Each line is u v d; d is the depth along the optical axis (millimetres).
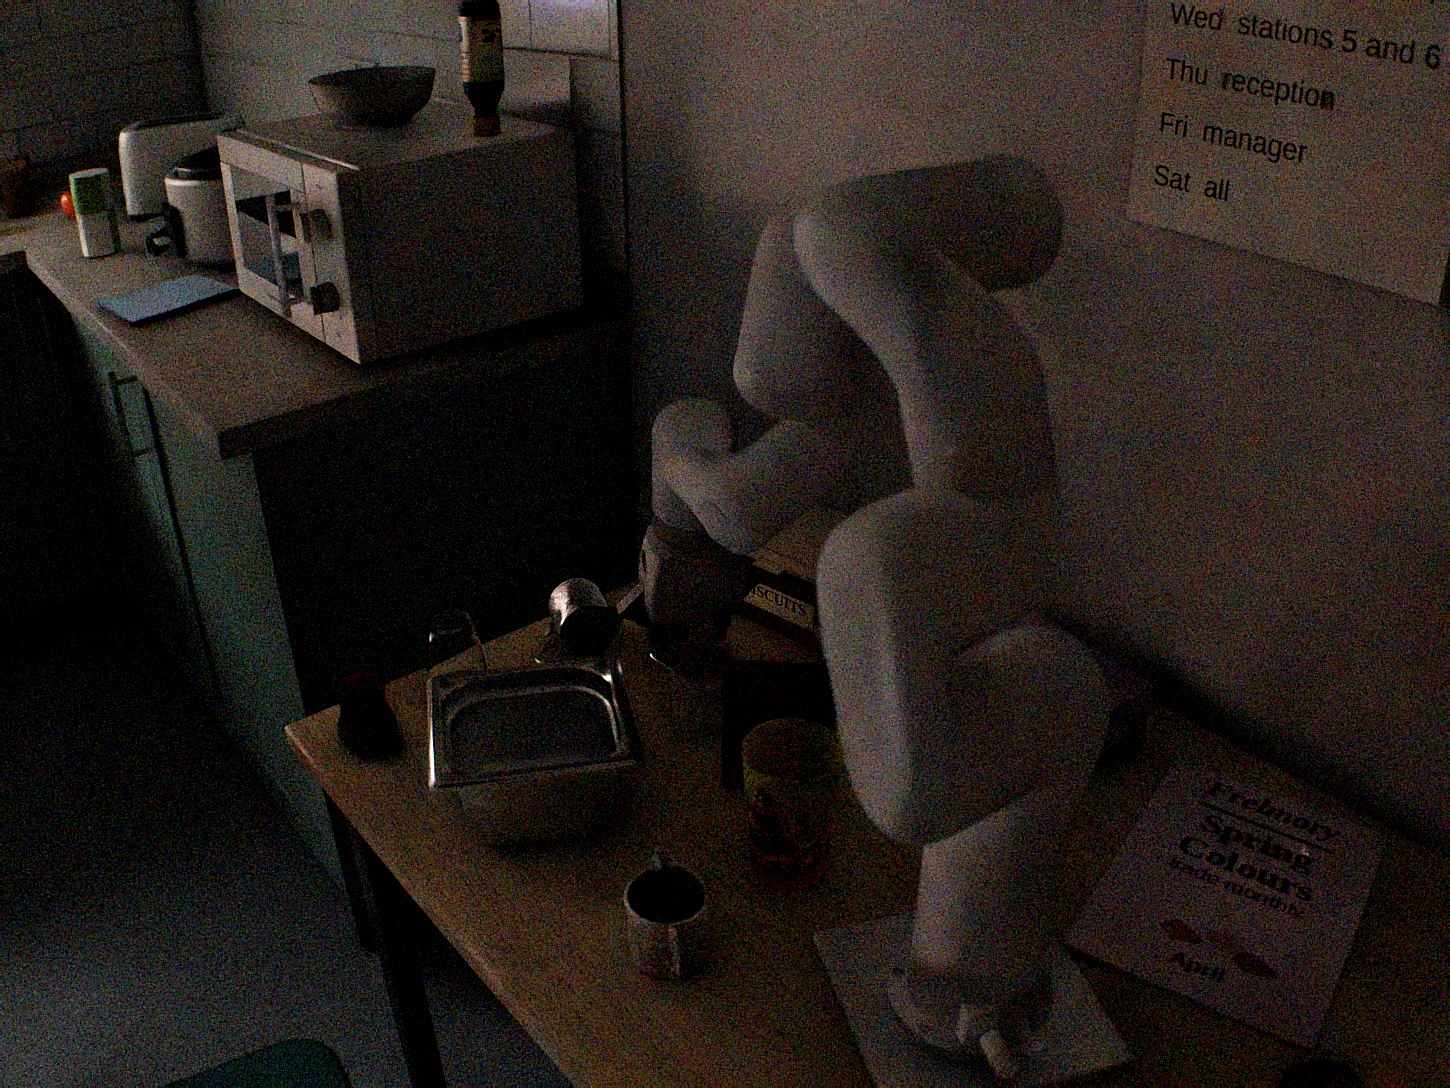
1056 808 744
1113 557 1225
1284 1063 816
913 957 855
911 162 1268
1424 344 899
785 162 1417
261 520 1530
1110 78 1048
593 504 1864
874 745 685
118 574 2748
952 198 703
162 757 2309
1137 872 993
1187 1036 846
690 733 1182
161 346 1711
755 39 1387
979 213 707
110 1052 1684
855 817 1074
